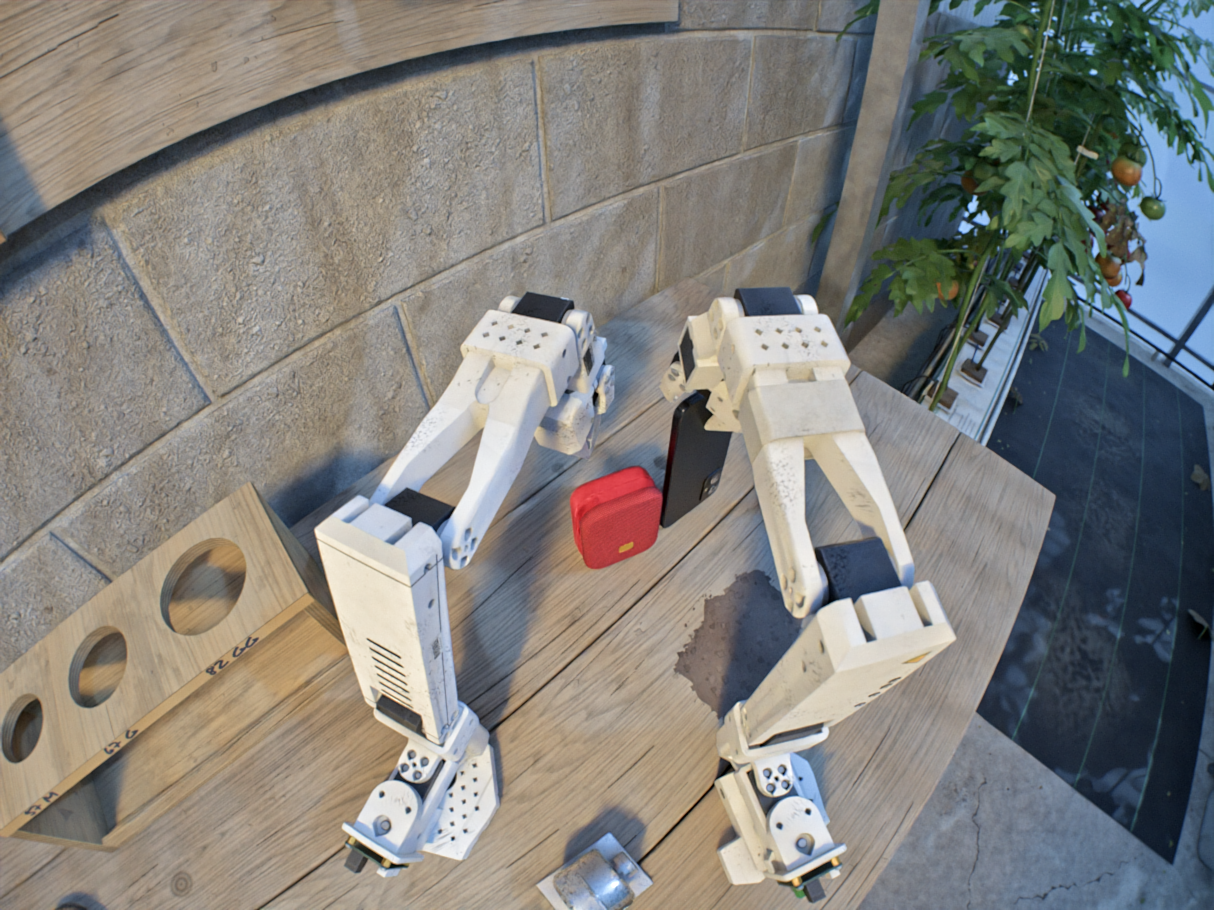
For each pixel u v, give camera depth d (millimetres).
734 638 414
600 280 692
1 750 210
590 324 291
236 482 453
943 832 890
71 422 299
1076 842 793
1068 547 1344
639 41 495
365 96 349
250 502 363
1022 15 695
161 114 232
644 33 488
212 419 402
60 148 194
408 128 389
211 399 397
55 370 272
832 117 878
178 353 353
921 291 723
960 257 923
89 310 275
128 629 287
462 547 223
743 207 837
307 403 473
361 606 214
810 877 240
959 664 383
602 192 598
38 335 251
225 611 408
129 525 378
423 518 221
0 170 171
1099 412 1749
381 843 256
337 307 443
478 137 442
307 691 367
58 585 337
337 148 357
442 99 393
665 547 477
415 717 253
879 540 190
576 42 447
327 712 375
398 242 452
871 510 202
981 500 494
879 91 537
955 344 890
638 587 452
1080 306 688
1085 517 1412
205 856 284
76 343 277
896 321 2127
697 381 295
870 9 558
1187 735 875
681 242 771
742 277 975
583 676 401
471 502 227
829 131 905
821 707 202
